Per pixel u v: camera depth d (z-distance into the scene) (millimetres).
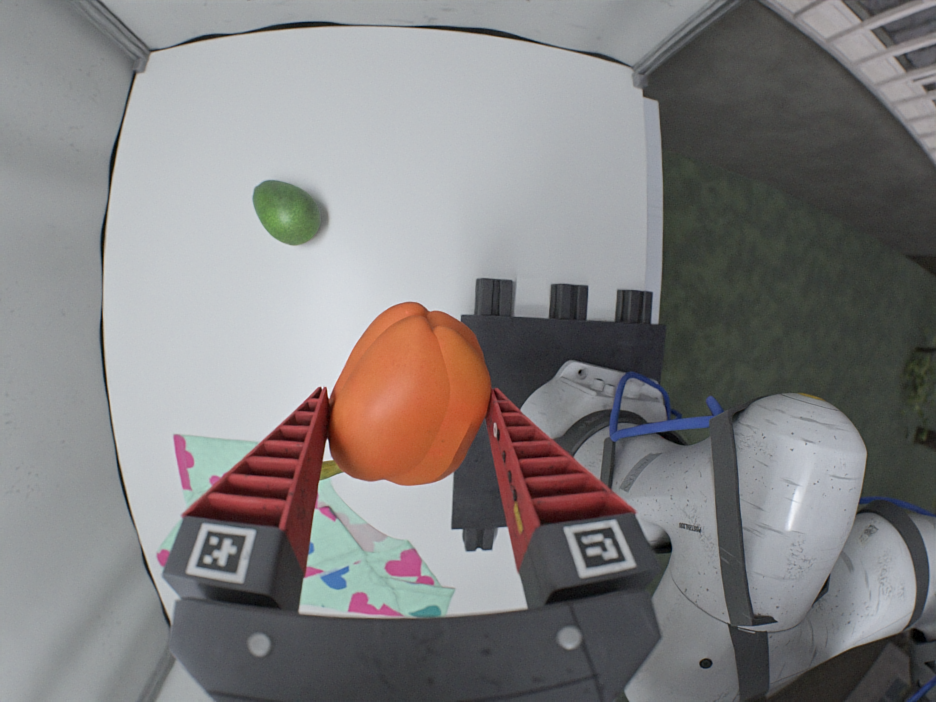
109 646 318
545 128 511
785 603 135
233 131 446
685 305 1382
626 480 282
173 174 439
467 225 512
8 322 248
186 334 470
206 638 62
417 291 513
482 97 493
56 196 308
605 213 538
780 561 140
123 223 432
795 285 1477
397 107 478
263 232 473
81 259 385
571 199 528
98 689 243
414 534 554
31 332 292
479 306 489
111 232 430
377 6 410
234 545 92
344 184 482
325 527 525
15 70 161
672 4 347
